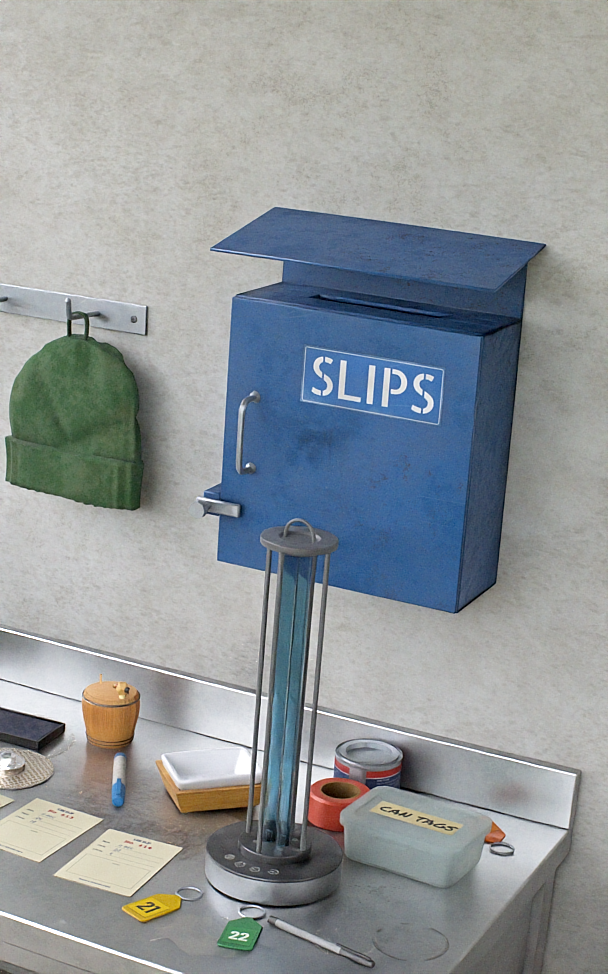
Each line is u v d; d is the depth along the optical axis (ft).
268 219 7.478
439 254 7.059
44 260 8.185
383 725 7.914
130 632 8.442
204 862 7.156
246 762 7.745
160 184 7.837
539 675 7.584
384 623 7.848
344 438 7.218
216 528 8.108
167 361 8.023
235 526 7.529
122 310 8.045
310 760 6.887
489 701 7.713
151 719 8.431
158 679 8.361
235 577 8.123
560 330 7.202
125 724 8.076
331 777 7.987
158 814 7.529
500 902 6.990
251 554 7.526
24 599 8.670
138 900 6.825
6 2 7.967
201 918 6.730
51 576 8.568
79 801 7.589
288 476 7.367
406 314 7.146
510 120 7.090
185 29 7.614
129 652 8.470
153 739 8.242
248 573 8.089
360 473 7.223
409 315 7.131
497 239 7.199
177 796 7.474
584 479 7.301
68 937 6.536
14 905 6.711
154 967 6.390
